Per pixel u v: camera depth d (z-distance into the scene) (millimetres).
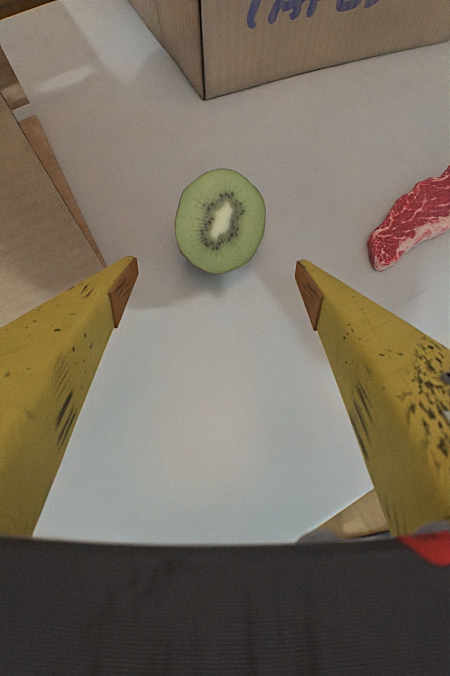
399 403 68
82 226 221
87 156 247
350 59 286
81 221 222
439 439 59
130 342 200
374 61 293
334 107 268
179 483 175
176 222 181
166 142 252
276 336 202
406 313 208
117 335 201
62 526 167
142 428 184
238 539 167
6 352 78
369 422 79
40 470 68
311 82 278
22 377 70
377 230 216
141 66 284
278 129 258
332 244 223
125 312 206
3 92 234
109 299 115
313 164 246
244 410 188
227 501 173
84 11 318
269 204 233
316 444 183
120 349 198
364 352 85
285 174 242
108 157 246
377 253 211
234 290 211
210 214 184
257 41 236
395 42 286
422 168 248
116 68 283
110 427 184
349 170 245
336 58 279
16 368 73
